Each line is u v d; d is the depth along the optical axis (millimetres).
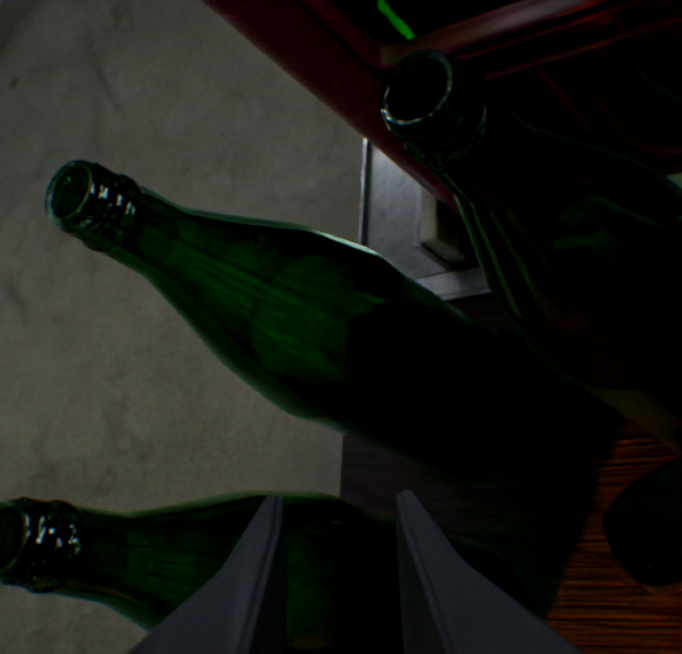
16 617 1693
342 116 519
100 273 1848
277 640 153
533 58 471
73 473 1726
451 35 463
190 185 1791
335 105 507
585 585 548
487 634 125
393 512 624
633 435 559
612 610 537
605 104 515
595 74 560
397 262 689
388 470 635
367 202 719
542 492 577
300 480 1472
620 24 443
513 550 575
